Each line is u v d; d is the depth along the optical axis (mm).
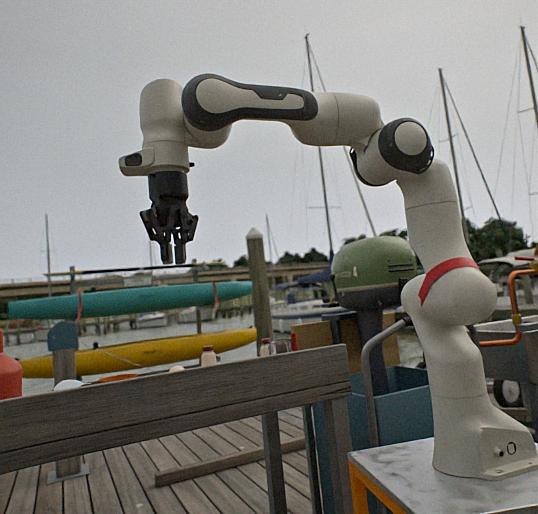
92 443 1032
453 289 890
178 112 910
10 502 2951
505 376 1963
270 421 1730
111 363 5313
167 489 2834
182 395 1126
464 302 878
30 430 987
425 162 947
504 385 4426
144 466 3301
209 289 5947
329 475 1793
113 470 3284
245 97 855
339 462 1285
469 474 896
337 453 1287
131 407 1075
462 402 924
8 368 1095
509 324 2429
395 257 1713
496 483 861
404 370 2057
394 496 857
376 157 967
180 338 5721
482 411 925
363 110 968
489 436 908
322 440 1830
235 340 6068
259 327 7133
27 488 3142
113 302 5404
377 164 976
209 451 3479
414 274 1745
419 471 948
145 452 3633
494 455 904
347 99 966
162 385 1111
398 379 2092
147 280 6311
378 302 1684
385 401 1552
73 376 3364
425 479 907
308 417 1887
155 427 1091
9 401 980
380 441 1525
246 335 6205
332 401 1303
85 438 1027
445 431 938
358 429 1605
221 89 834
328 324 2012
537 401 1849
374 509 1542
